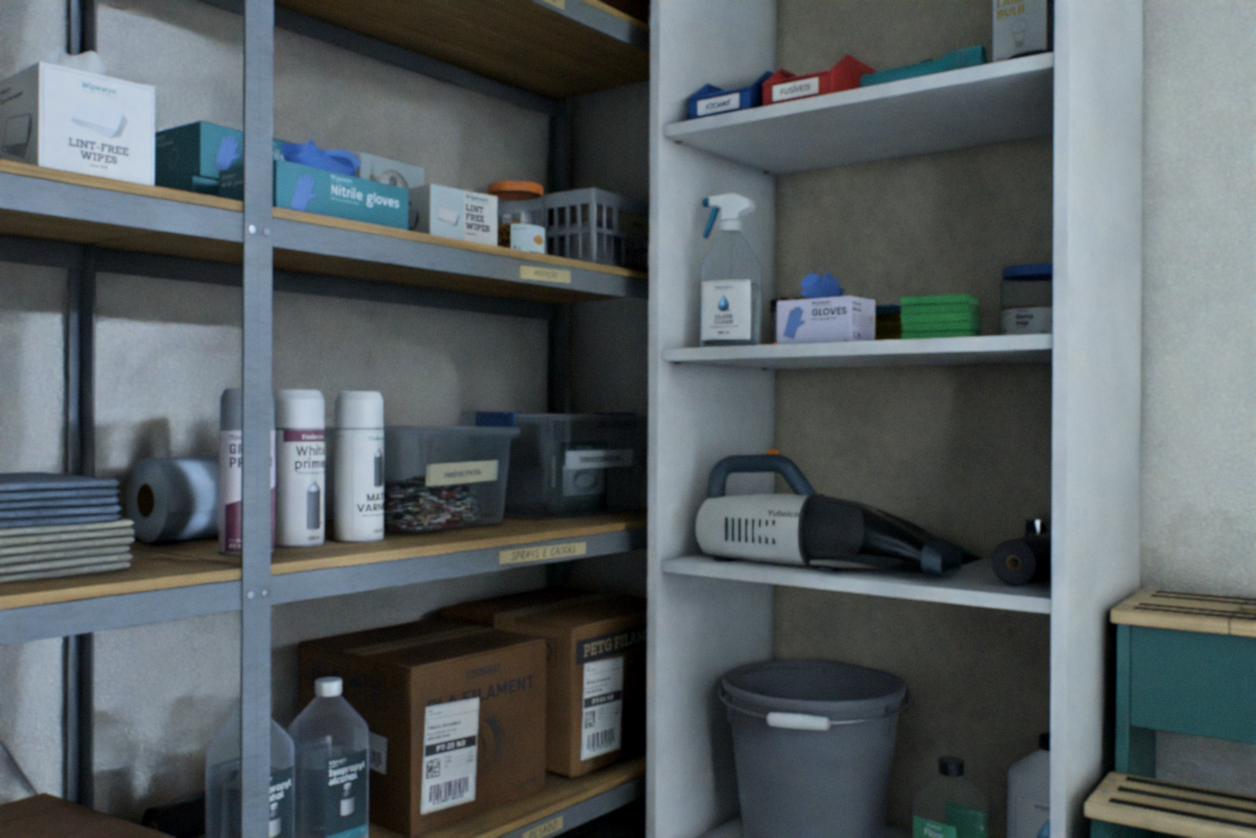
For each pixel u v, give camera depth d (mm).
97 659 1497
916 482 1812
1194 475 1573
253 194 1227
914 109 1541
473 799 1588
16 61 1410
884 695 1774
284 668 1730
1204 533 1566
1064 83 1332
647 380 2154
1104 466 1458
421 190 1546
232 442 1332
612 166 2208
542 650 1697
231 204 1210
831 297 1561
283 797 1381
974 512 1754
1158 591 1551
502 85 2082
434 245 1441
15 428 1412
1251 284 1531
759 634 1934
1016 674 1713
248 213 1222
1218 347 1555
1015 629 1714
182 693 1595
